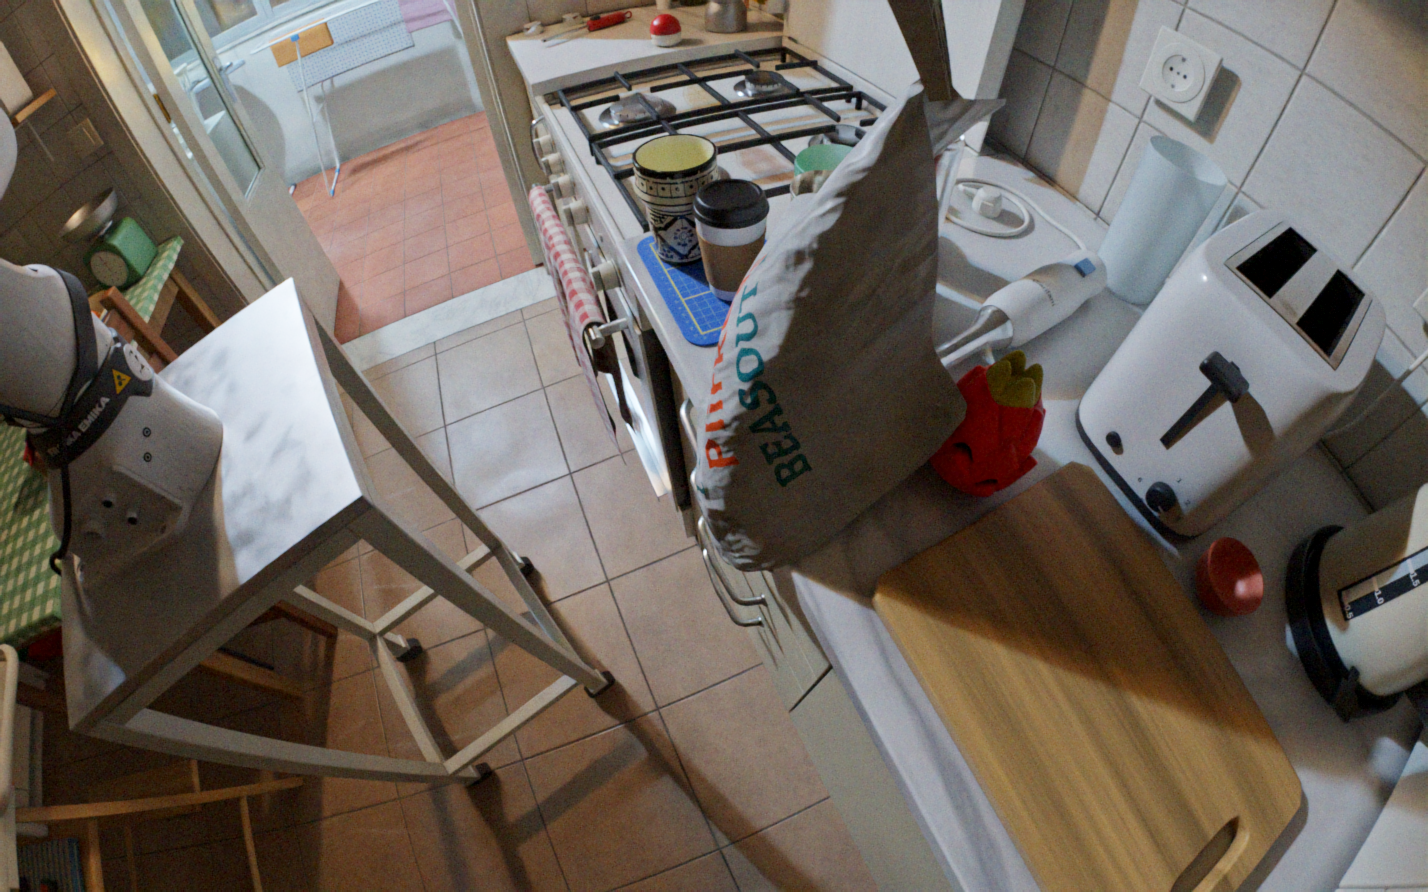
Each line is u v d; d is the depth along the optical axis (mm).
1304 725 262
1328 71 268
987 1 556
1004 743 282
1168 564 353
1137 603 324
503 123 1425
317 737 1037
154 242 1004
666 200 470
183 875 768
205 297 1205
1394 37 193
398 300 1905
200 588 317
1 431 668
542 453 1496
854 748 561
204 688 1069
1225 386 253
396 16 2110
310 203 2464
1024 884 243
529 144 1394
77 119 668
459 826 953
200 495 364
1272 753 246
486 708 1109
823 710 647
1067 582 338
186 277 1129
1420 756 197
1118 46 472
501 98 1258
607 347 867
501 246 2054
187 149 1179
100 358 268
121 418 290
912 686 322
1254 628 314
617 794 1010
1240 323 254
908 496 399
